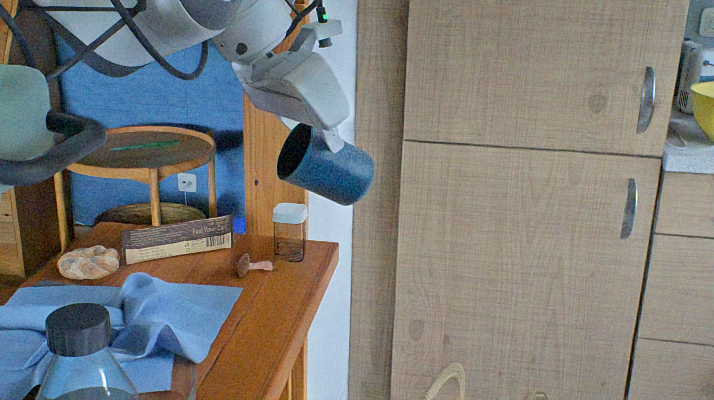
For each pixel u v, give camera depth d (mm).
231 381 1019
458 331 2094
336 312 1929
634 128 1849
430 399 802
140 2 733
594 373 2074
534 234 1973
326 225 1699
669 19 1760
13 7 2988
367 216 2047
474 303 2060
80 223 3531
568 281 2000
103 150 2964
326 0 1509
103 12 777
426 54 1866
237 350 1088
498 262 2012
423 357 2136
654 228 1931
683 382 2043
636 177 1887
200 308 1158
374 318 2143
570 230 1955
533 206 1949
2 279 3164
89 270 1265
